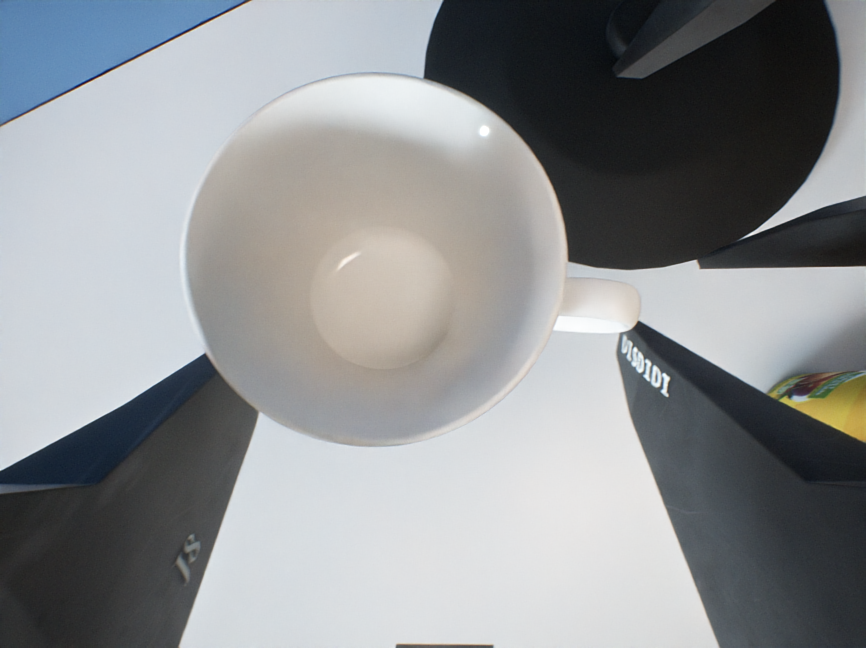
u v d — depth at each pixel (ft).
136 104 1.265
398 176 0.437
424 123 0.377
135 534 0.274
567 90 1.082
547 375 1.111
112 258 1.232
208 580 1.138
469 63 1.136
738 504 0.279
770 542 0.258
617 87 1.069
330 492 1.131
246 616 1.122
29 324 1.236
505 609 1.074
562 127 1.078
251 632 1.118
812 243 0.250
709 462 0.300
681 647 1.035
